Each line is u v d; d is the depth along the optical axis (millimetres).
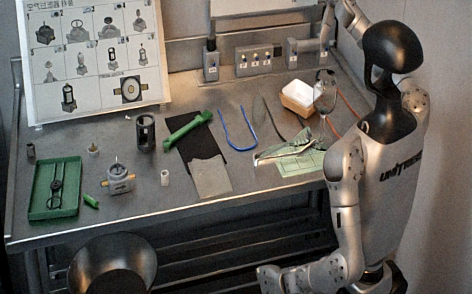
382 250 1512
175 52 2131
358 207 1359
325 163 1374
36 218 1555
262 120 1955
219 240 2628
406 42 1309
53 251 2230
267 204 2637
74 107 1898
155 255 2153
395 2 1905
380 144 1369
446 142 1701
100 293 2149
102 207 1608
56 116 1880
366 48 1360
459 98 1624
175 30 2187
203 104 2011
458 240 1686
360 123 1418
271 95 2073
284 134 1902
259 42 2225
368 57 1359
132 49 1964
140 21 1977
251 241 2387
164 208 1616
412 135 1417
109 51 1941
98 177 1701
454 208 1691
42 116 1866
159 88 1986
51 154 1770
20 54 2039
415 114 1468
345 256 1353
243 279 2236
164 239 2372
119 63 1949
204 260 2643
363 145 1376
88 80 1916
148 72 1977
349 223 1340
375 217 1430
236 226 2447
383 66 1327
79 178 1660
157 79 1986
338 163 1342
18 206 1596
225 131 1899
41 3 1882
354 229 1344
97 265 2212
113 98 1937
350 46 2252
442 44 1678
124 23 1960
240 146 1843
